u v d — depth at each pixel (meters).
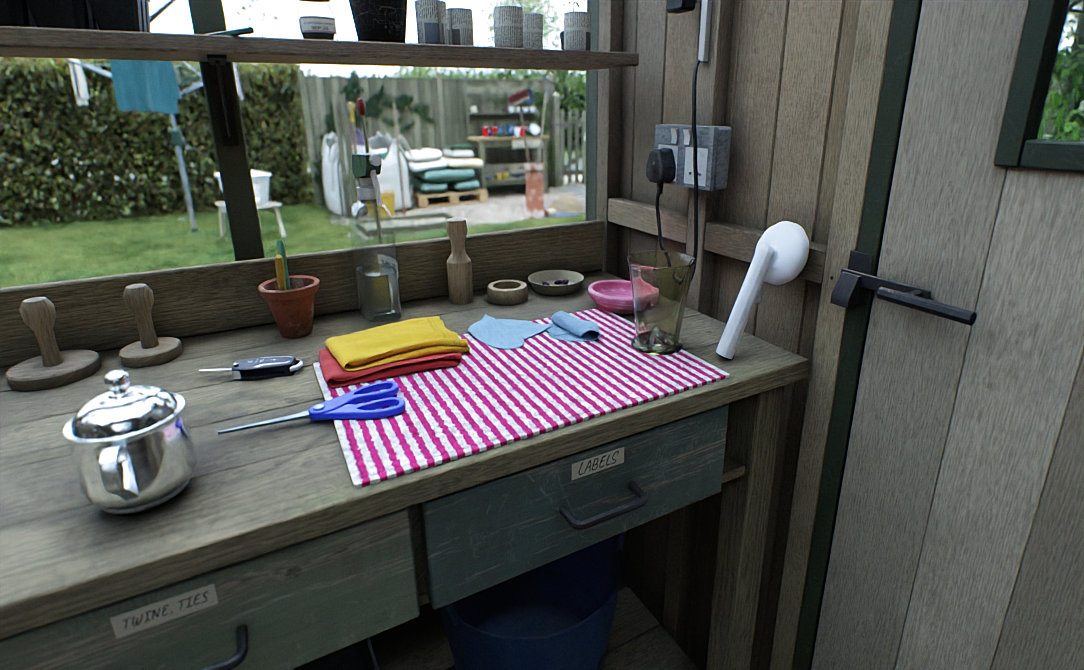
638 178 1.191
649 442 0.734
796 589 0.941
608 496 0.724
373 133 8.204
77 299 0.848
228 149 0.929
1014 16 0.570
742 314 0.819
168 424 0.520
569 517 0.674
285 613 0.555
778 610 0.985
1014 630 0.658
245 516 0.526
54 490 0.563
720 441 0.802
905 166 0.684
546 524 0.686
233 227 0.962
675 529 1.214
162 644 0.506
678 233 1.062
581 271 1.264
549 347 0.874
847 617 0.860
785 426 0.950
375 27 0.887
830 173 0.807
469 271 1.071
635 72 1.149
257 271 0.954
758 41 0.878
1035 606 0.635
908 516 0.750
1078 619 0.602
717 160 0.908
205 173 7.886
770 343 0.897
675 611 1.262
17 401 0.734
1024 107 0.569
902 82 0.672
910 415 0.726
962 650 0.715
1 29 0.638
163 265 5.078
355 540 0.570
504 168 8.981
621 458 0.717
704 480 0.808
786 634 0.977
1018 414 0.621
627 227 1.251
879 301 0.739
